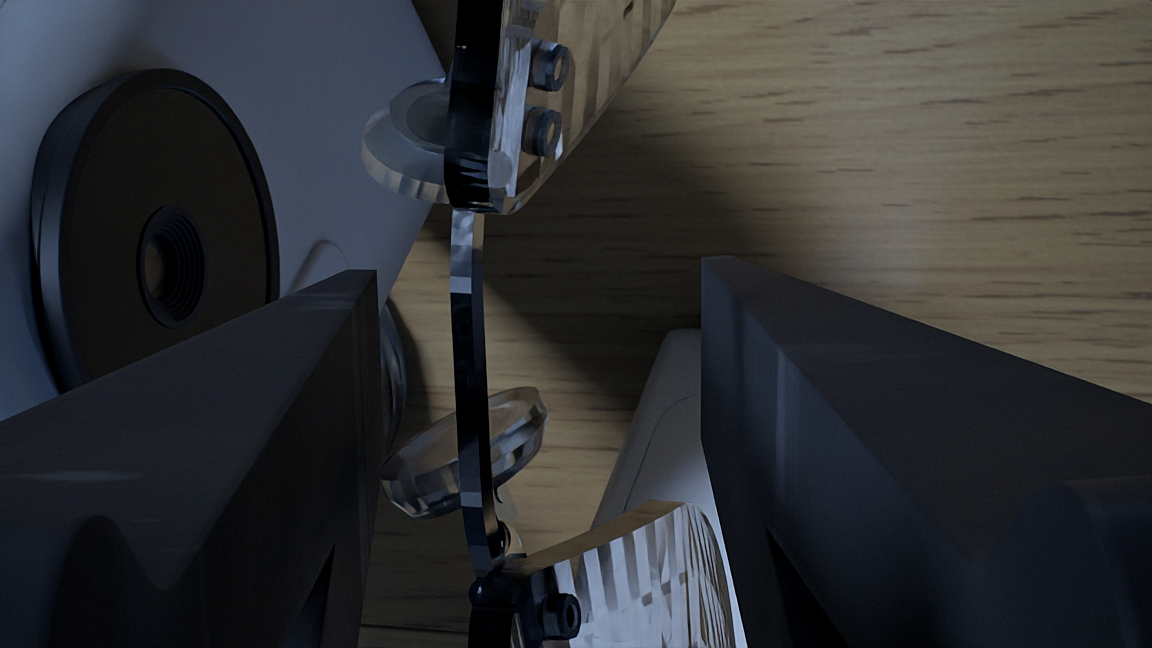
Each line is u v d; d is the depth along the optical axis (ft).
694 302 1.754
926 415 0.456
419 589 2.006
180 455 0.446
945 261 1.678
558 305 1.787
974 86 1.589
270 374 0.490
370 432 0.556
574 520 1.915
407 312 1.828
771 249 1.708
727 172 1.678
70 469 0.439
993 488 0.420
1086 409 0.456
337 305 0.535
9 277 1.342
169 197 1.417
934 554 0.406
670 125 1.667
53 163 1.358
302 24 1.541
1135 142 1.584
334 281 0.552
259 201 1.479
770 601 0.519
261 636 0.450
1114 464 0.429
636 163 1.693
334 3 1.566
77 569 0.338
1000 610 0.376
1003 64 1.573
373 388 0.559
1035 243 1.650
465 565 1.976
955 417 0.454
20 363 1.346
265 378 0.488
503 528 0.549
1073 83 1.569
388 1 1.610
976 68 1.580
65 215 1.348
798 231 1.693
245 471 0.438
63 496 0.427
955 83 1.591
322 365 0.502
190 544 0.406
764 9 1.593
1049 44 1.556
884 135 1.628
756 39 1.608
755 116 1.645
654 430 1.704
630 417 1.835
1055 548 0.351
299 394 0.480
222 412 0.468
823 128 1.637
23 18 1.416
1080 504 0.340
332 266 1.553
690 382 1.721
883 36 1.583
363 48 1.589
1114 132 1.583
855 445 0.448
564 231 1.745
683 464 1.681
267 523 0.454
